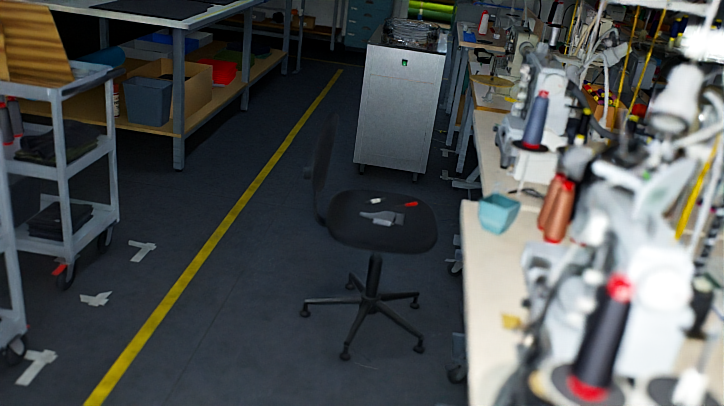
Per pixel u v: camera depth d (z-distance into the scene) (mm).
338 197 2416
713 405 846
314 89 5759
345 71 6576
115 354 2183
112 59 4566
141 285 2583
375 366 2297
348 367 2273
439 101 5916
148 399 2009
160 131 3577
